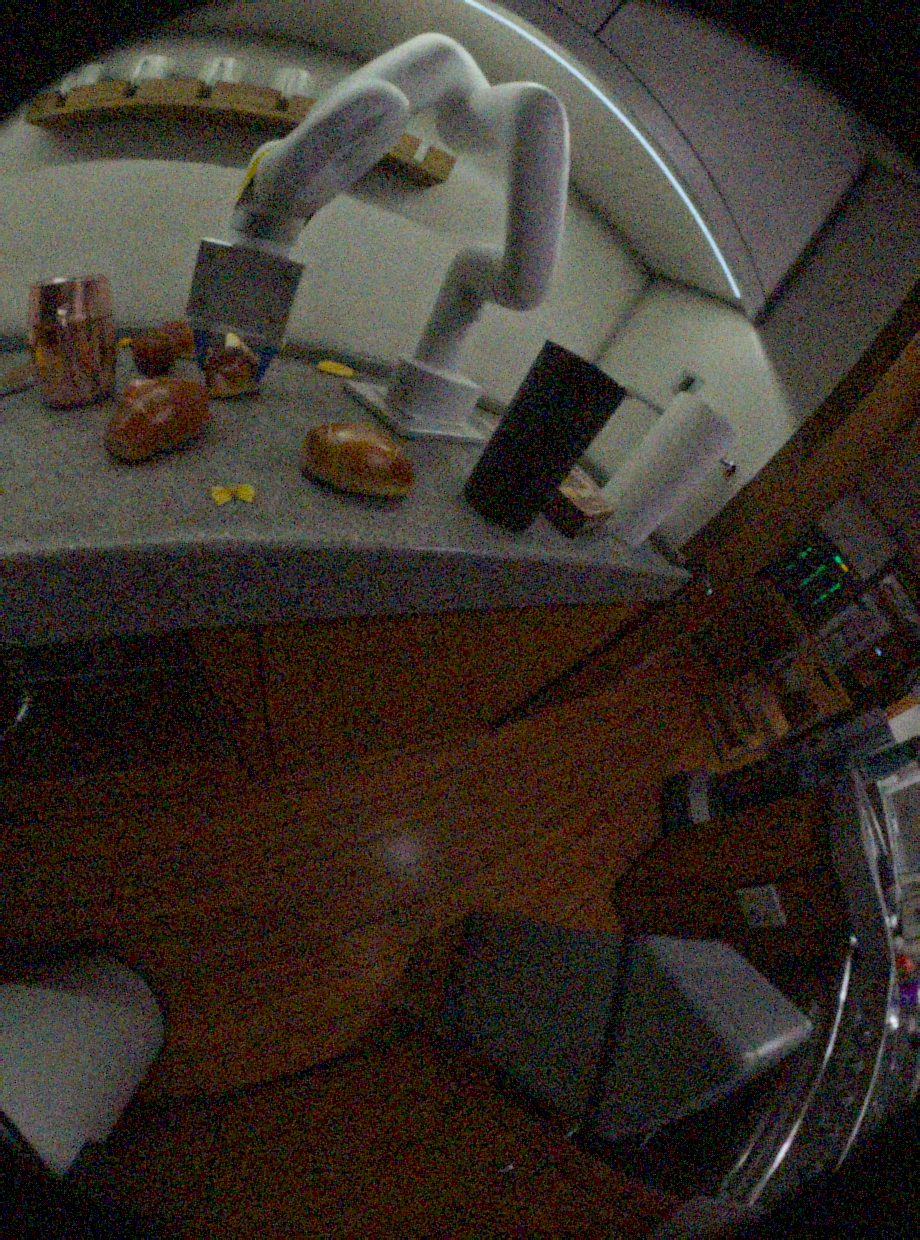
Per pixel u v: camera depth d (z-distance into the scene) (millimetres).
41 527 142
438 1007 638
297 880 740
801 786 873
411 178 287
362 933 715
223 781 699
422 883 864
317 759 800
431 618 386
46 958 297
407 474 306
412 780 1057
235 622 241
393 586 283
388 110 93
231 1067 356
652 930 859
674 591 657
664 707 1943
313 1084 355
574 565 372
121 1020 250
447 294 342
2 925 271
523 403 278
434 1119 247
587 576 411
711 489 564
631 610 694
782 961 453
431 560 271
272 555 202
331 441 260
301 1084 353
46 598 137
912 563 1162
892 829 704
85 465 185
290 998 537
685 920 761
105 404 235
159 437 210
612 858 1146
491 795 1134
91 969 310
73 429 197
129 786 515
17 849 407
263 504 244
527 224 207
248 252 194
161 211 201
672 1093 153
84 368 190
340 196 293
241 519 225
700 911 724
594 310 593
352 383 470
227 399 326
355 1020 553
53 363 161
